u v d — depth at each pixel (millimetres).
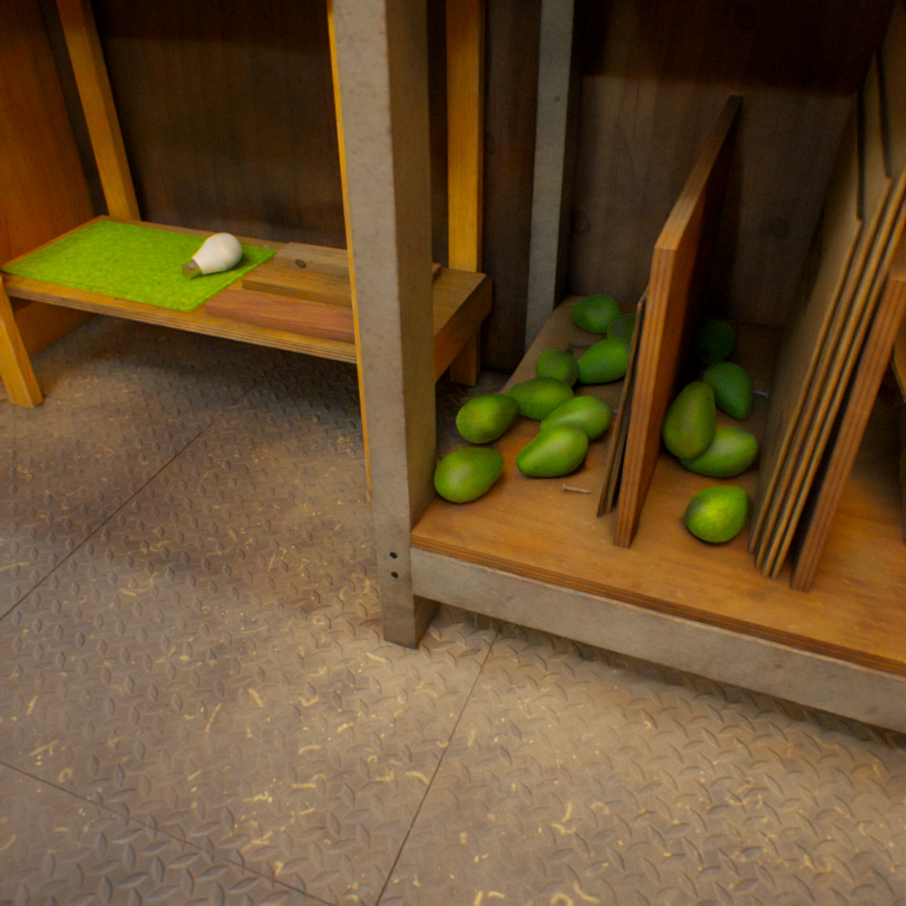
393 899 785
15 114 1478
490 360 1546
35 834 840
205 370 1576
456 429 1410
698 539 903
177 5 1388
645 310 736
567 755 906
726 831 835
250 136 1473
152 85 1489
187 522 1223
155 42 1440
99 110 1489
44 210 1579
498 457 956
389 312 763
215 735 931
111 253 1458
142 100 1514
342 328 1193
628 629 867
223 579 1128
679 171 1240
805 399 774
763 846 822
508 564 885
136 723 944
